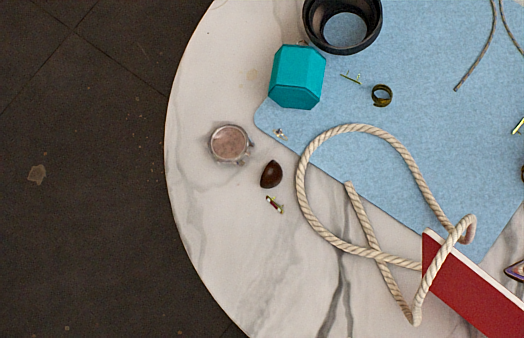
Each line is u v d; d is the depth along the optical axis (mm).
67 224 2020
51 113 2093
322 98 1230
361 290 1163
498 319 1024
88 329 1954
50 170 2057
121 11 2141
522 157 1180
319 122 1222
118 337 1943
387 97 1221
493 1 1236
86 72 2110
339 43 1248
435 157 1193
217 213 1209
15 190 2054
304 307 1165
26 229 2027
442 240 953
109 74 2102
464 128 1198
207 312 1937
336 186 1201
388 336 1144
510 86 1206
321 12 1240
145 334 1939
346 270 1171
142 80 2090
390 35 1243
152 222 2001
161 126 2056
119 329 1947
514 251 1154
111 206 2020
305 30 1215
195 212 1212
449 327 1139
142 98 2078
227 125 1225
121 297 1965
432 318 1144
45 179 2053
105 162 2048
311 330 1156
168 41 2108
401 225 1179
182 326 1935
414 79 1223
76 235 2011
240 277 1183
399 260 1153
